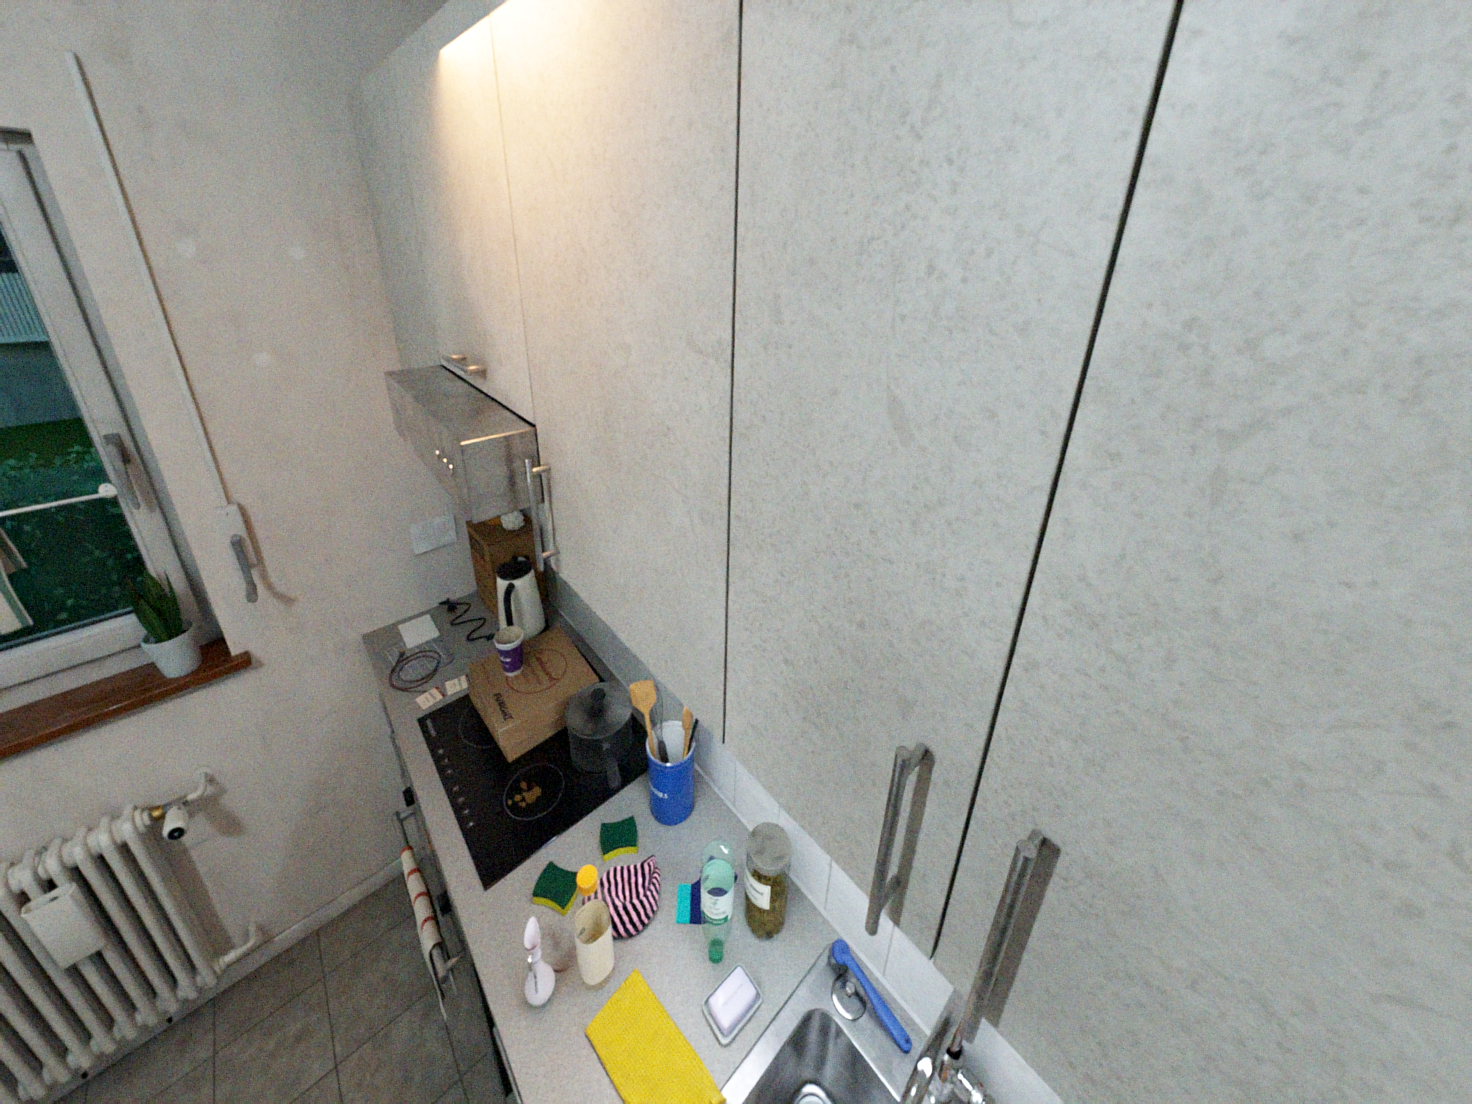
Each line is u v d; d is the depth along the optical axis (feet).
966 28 0.969
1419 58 0.624
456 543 6.453
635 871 3.725
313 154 4.648
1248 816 0.910
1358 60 0.657
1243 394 0.800
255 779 5.656
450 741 4.768
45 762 4.530
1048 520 1.089
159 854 5.112
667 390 1.947
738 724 2.084
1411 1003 0.807
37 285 4.032
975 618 1.215
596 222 2.060
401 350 5.330
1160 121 0.802
